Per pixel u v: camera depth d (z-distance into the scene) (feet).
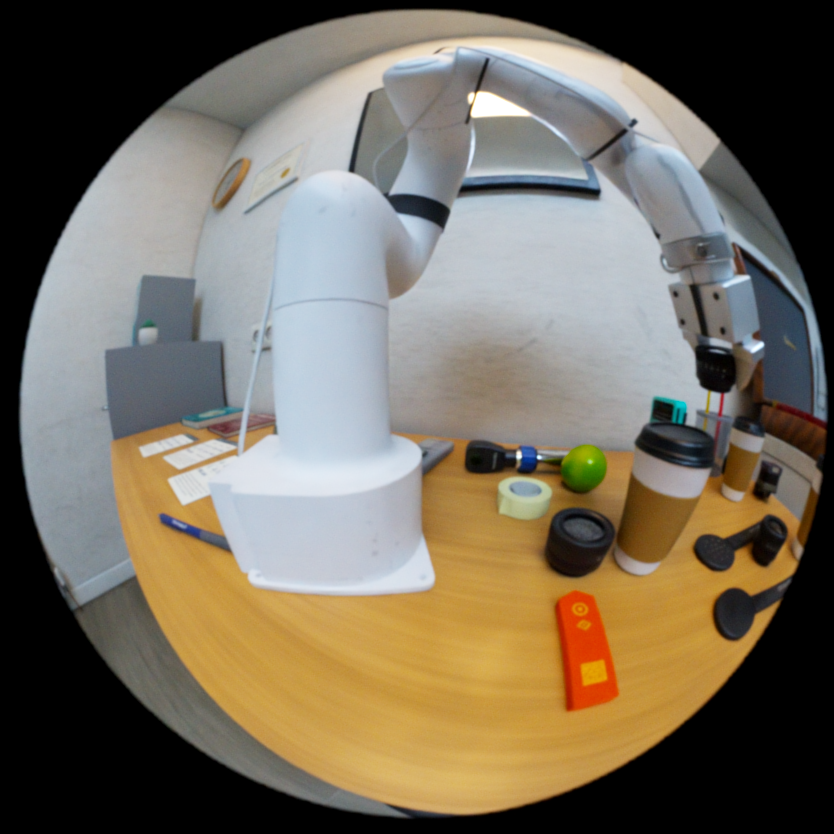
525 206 1.146
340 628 0.334
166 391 1.691
